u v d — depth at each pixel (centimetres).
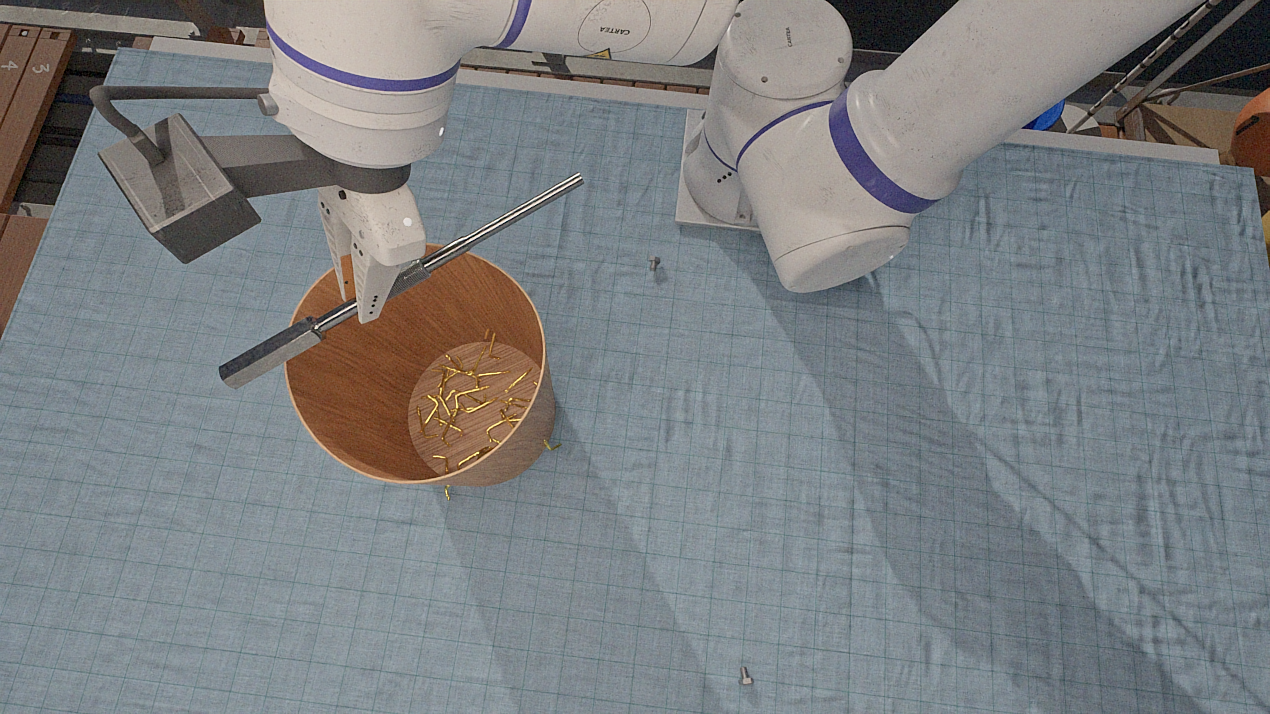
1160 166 105.9
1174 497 91.4
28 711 83.1
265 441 92.7
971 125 60.0
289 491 90.8
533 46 36.5
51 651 85.0
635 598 87.3
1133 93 203.5
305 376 66.1
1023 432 93.8
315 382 68.0
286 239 101.2
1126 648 86.0
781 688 84.4
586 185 104.2
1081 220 103.1
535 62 204.8
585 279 99.8
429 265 52.1
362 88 33.3
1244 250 101.9
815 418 94.1
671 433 93.4
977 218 103.1
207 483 91.0
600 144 106.3
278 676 84.4
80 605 86.6
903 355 96.8
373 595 87.2
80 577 87.5
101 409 93.7
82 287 98.8
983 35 55.5
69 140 208.0
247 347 96.4
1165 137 192.2
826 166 69.3
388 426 84.5
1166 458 92.9
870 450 92.9
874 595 87.6
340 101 33.9
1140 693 84.6
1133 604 87.5
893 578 88.2
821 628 86.4
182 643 85.4
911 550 89.2
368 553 88.6
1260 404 95.2
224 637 85.6
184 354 96.1
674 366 96.1
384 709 83.4
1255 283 100.4
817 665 85.2
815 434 93.5
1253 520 90.7
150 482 91.0
